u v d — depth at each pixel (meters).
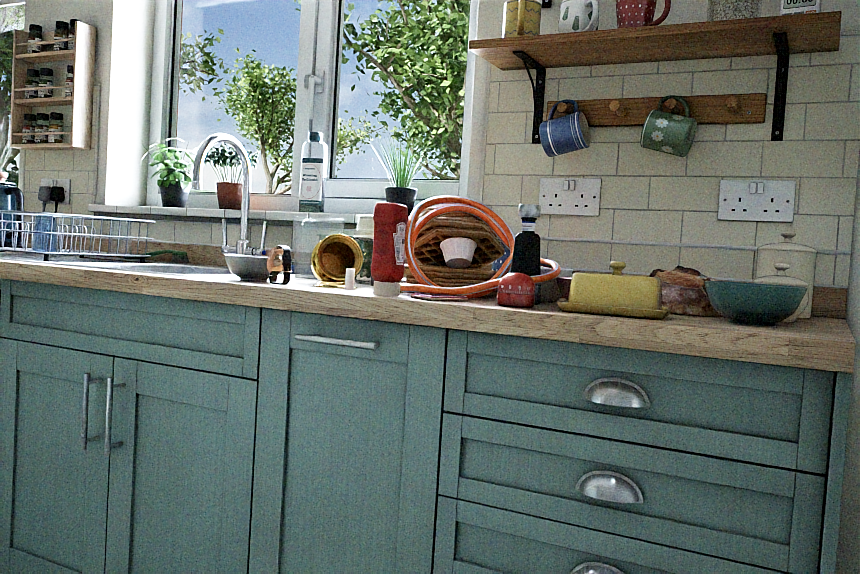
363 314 1.328
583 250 1.770
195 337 1.570
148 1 2.611
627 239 1.723
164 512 1.616
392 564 1.360
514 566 1.253
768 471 1.069
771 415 1.073
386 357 1.352
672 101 1.588
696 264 1.655
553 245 1.803
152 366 1.617
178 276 1.592
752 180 1.593
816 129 1.546
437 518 1.309
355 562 1.396
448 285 1.445
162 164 2.506
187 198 2.576
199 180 1.952
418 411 1.323
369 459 1.380
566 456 1.211
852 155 1.517
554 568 1.222
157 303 1.608
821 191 1.543
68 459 1.754
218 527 1.547
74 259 2.207
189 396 1.569
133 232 2.444
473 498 1.277
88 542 1.715
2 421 1.851
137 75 2.593
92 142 2.527
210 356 1.542
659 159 1.689
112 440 1.675
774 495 1.072
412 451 1.330
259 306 1.434
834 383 1.047
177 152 2.390
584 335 1.148
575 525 1.201
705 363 1.105
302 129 2.354
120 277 1.604
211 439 1.553
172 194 2.433
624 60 1.692
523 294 1.269
